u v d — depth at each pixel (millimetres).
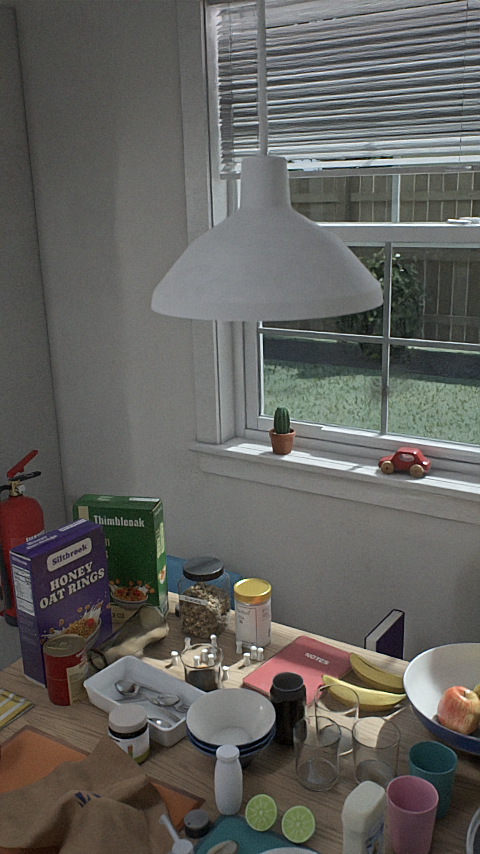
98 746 1374
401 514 2016
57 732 1462
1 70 2221
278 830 1226
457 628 2018
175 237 2155
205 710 1405
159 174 2129
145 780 1231
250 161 1025
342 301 974
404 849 1160
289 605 2285
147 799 1258
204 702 1411
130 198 2200
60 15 2161
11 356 2389
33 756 1398
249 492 2253
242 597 1674
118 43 2087
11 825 1230
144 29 2036
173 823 1242
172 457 2370
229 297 958
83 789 1305
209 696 1420
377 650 1848
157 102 2073
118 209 2232
